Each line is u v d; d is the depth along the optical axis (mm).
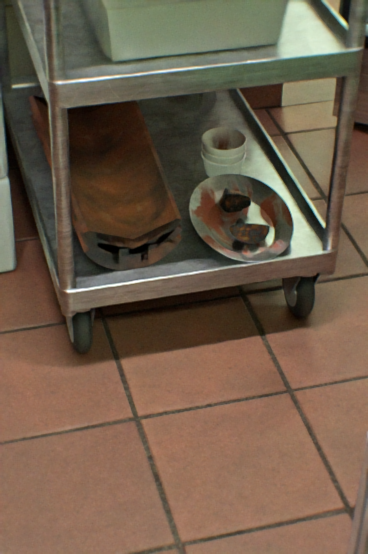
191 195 1955
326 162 2335
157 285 1741
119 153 1956
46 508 1590
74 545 1539
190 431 1715
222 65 1537
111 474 1643
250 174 2013
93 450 1680
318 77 1592
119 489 1620
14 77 2235
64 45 1621
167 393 1779
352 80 1615
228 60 1595
